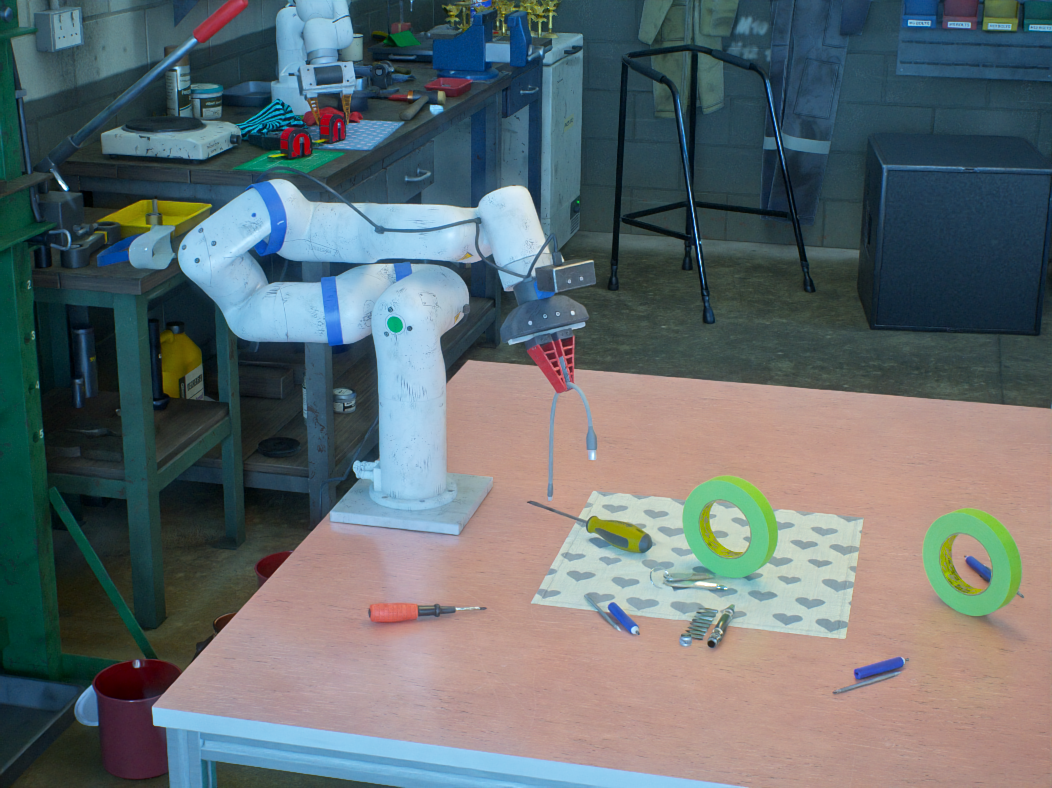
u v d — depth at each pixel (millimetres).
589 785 1833
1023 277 5914
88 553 3455
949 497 2534
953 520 2150
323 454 4233
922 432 2798
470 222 2355
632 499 2512
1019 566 2109
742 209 6551
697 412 2880
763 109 7036
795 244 7178
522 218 2362
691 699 1952
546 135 6616
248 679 1986
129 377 3607
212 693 1954
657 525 2421
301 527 4328
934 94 6854
